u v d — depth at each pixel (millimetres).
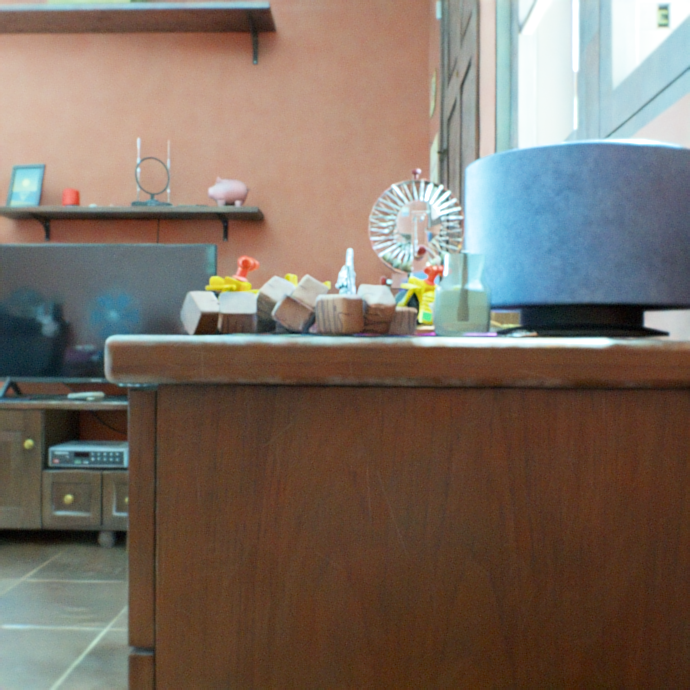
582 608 494
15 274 3216
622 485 493
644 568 493
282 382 486
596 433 493
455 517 496
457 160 2298
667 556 492
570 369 479
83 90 3412
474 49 1848
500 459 495
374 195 3379
